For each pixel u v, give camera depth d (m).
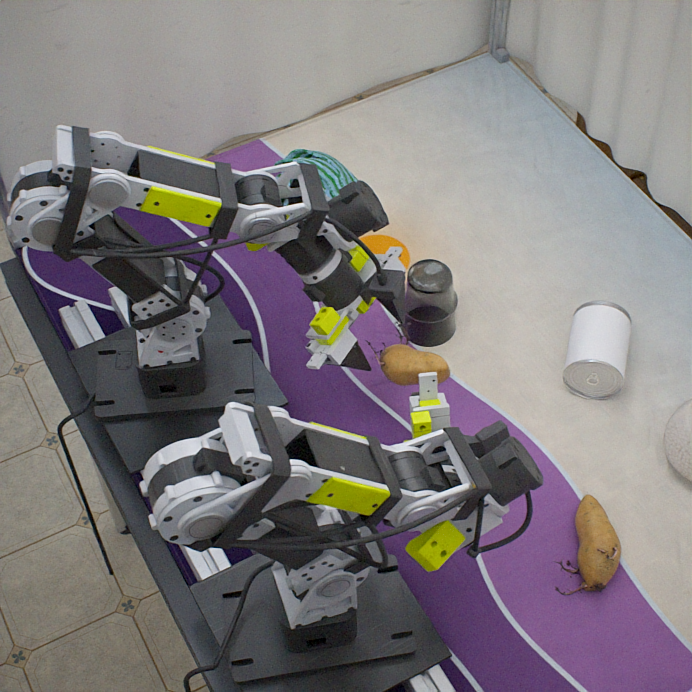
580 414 1.665
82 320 1.751
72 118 1.833
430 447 1.292
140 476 1.622
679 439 1.559
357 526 1.218
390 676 1.389
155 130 1.935
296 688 1.383
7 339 2.914
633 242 1.862
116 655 2.402
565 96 2.062
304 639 1.375
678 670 1.433
